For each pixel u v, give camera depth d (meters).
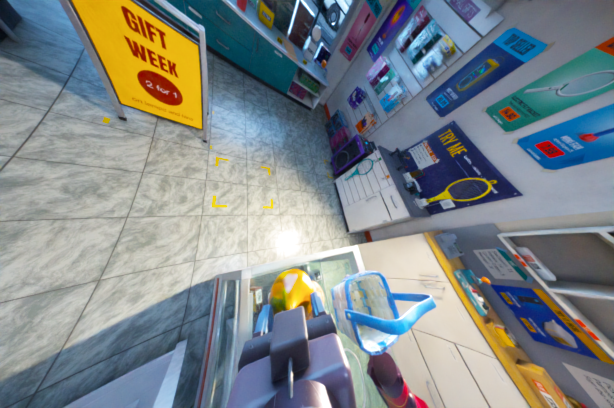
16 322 0.741
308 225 1.704
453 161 1.513
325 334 0.150
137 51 0.963
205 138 1.399
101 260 0.866
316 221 1.800
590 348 1.093
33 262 0.797
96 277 0.841
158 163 1.163
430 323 1.289
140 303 0.868
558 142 1.175
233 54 1.993
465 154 1.458
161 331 0.869
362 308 0.516
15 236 0.808
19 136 0.939
